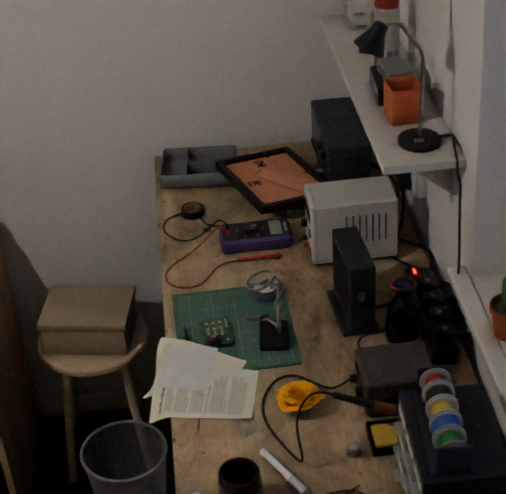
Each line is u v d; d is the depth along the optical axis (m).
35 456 3.343
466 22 2.070
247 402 2.203
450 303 2.463
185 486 2.021
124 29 2.868
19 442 3.085
